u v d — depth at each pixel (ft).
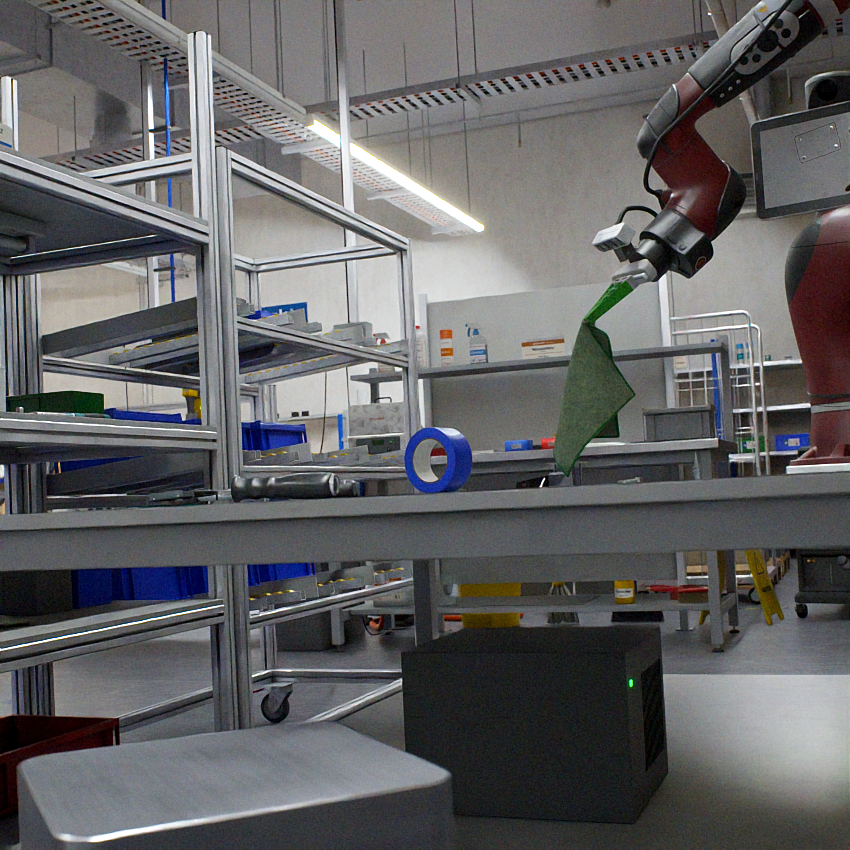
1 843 6.572
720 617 15.875
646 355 18.006
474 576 19.757
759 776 6.158
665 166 5.701
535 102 36.856
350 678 12.205
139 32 20.060
